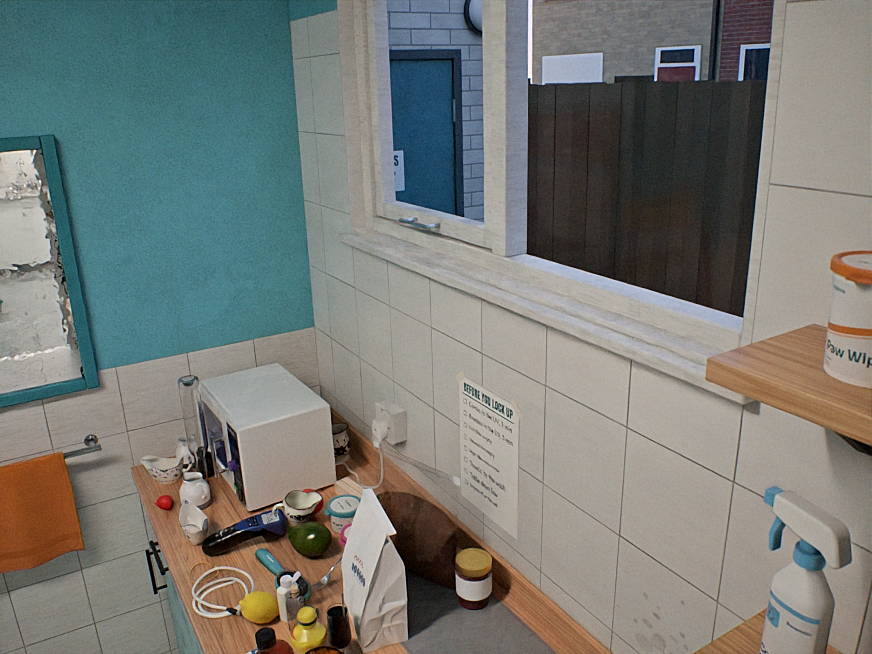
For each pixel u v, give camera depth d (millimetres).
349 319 2027
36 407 1920
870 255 670
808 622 703
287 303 2218
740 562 980
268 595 1439
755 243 914
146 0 1800
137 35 1812
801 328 802
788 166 812
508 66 1289
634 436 1119
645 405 1086
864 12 705
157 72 1859
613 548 1213
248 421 1776
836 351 659
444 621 1436
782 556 918
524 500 1425
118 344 1990
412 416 1794
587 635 1304
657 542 1117
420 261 1581
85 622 2146
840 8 725
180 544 1708
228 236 2070
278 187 2108
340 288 2041
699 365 970
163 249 1986
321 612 1473
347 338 2066
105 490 2076
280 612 1442
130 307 1981
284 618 1441
